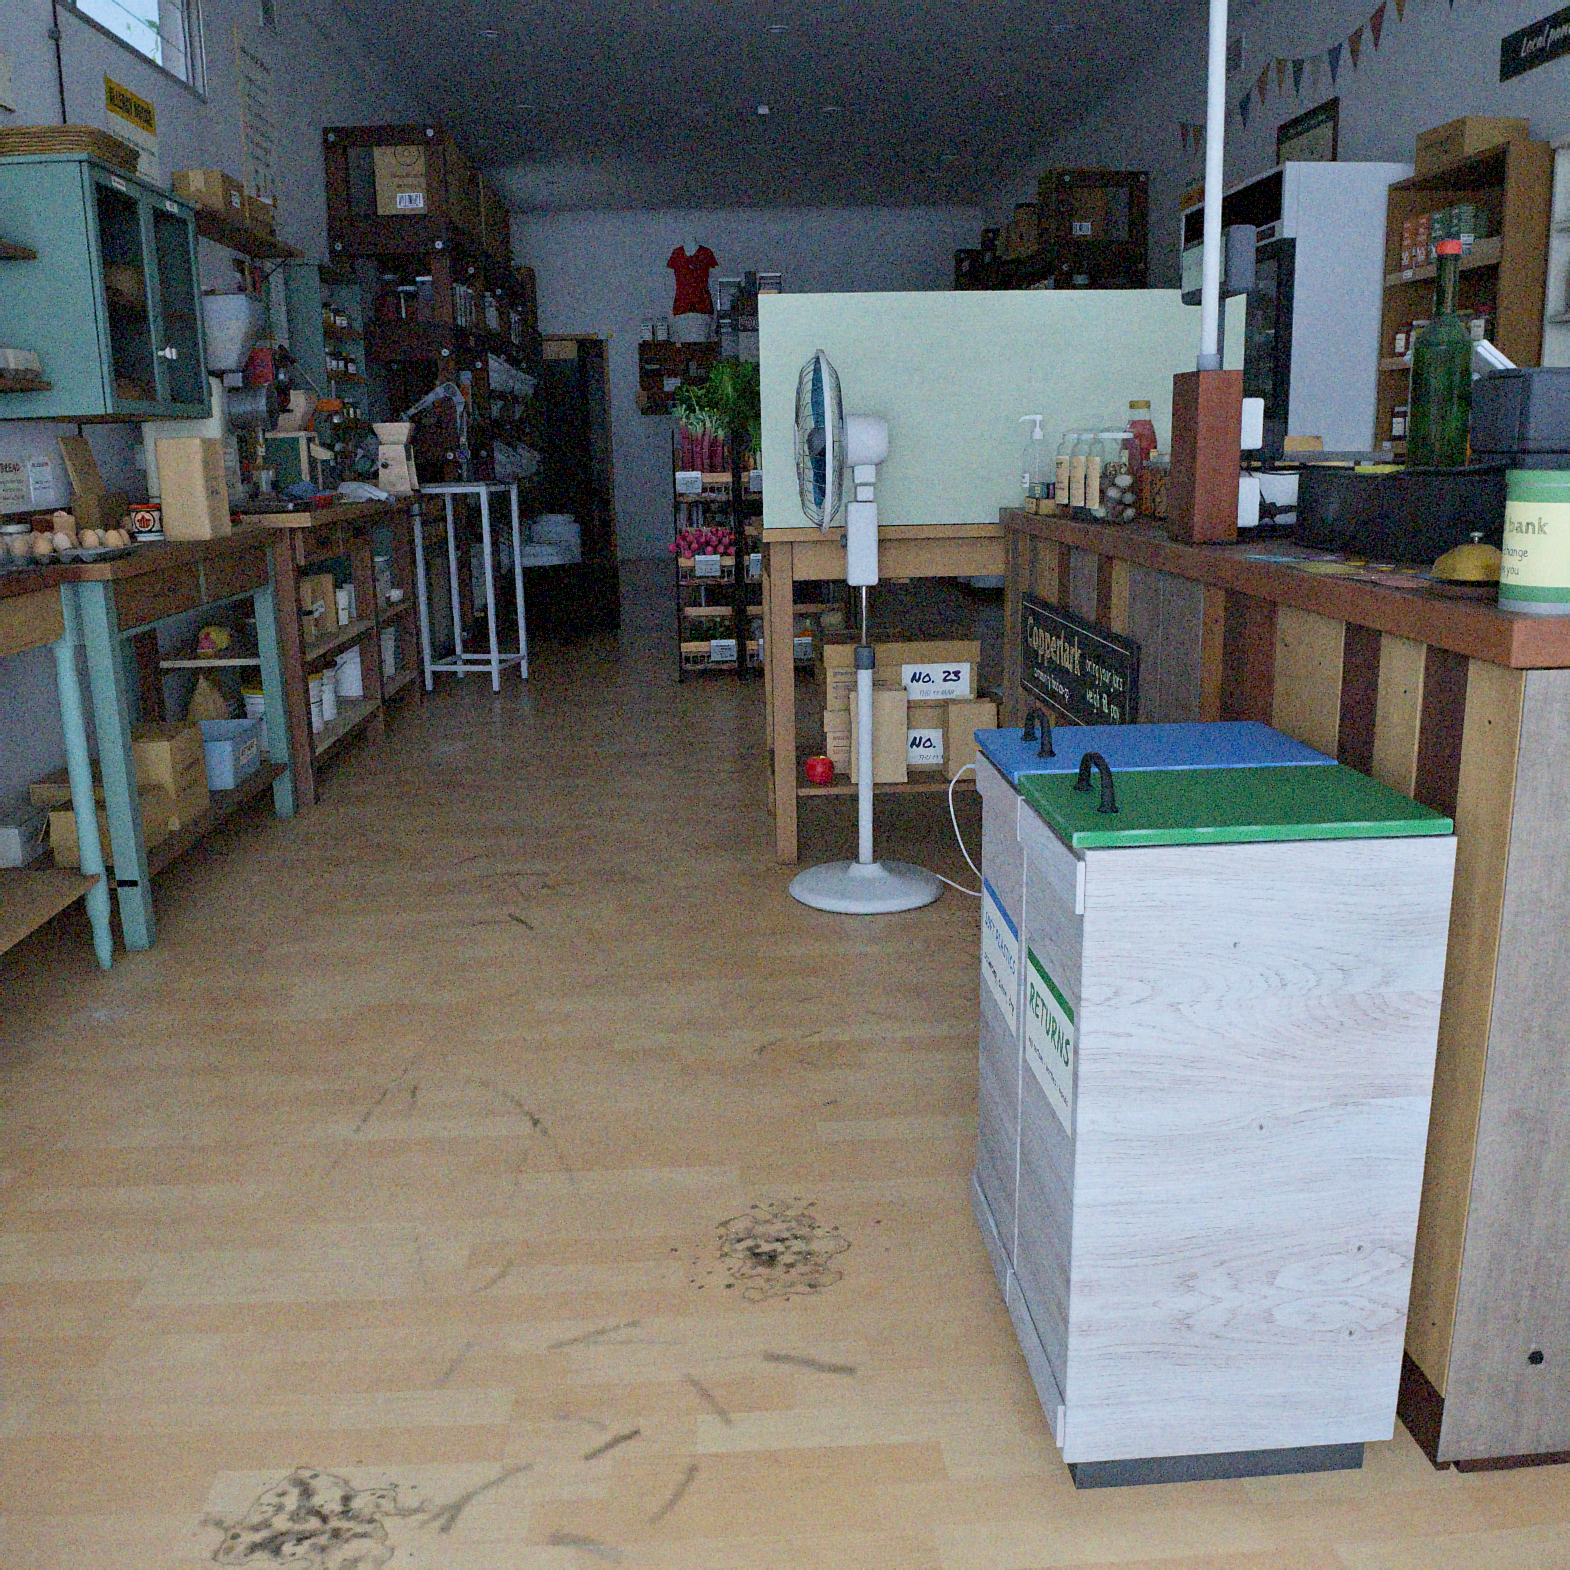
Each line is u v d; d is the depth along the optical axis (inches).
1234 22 275.06
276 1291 73.48
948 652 148.95
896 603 380.76
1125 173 329.89
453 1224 79.82
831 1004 110.31
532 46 299.63
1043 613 121.34
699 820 165.27
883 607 372.24
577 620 313.53
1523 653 49.81
